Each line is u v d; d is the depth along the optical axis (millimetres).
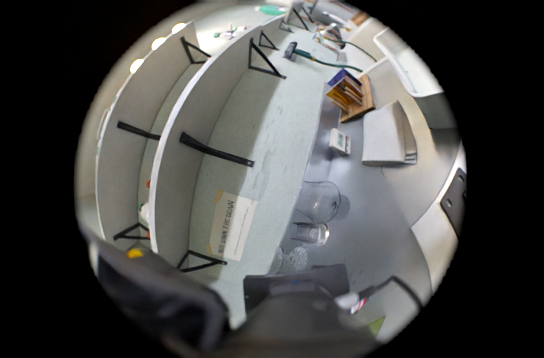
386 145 161
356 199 246
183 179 237
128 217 207
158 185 145
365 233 188
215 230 349
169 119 131
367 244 171
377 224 166
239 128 334
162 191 160
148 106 189
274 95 341
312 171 377
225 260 366
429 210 53
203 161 323
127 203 205
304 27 295
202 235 342
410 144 100
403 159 119
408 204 106
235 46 143
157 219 150
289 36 302
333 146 301
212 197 339
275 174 370
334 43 357
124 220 182
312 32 311
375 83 174
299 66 342
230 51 145
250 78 316
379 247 140
